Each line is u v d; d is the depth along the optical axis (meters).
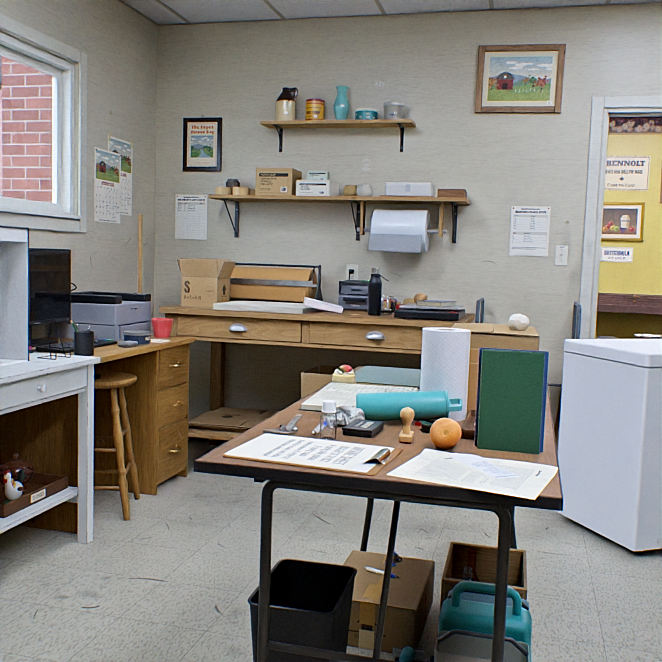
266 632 1.693
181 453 4.087
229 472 1.518
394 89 4.529
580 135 4.297
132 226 4.697
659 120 8.938
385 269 4.626
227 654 2.324
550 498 1.370
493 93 4.386
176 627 2.482
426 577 2.577
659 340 3.718
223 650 2.347
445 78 4.453
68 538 3.219
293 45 4.657
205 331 4.156
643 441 3.151
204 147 4.836
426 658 2.340
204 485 4.024
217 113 4.809
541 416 1.670
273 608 1.844
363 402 1.926
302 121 4.517
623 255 9.145
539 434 1.673
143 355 3.782
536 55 4.313
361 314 4.109
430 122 4.493
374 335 3.905
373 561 2.697
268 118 4.731
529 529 3.518
